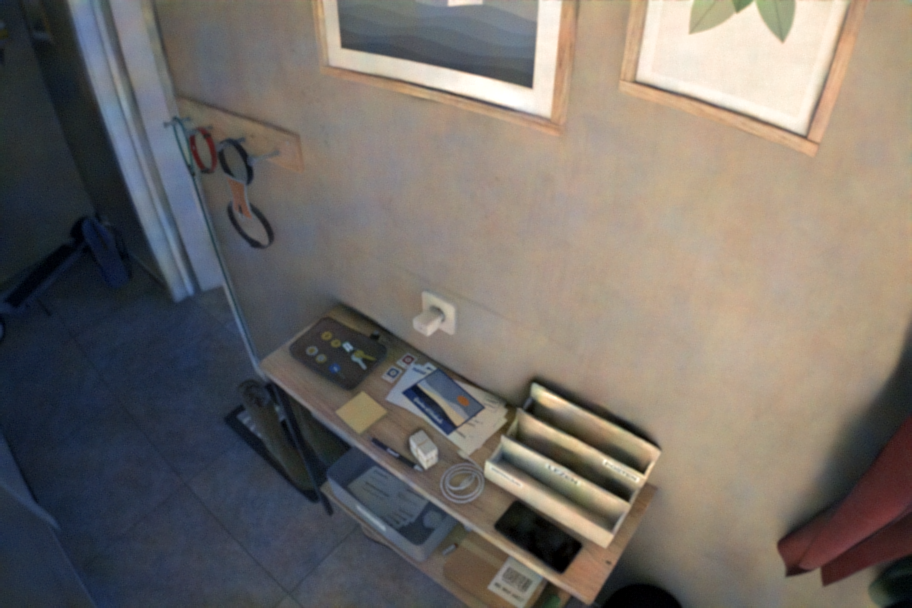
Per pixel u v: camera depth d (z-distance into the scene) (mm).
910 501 441
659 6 482
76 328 2336
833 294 531
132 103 1864
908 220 433
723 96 494
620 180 644
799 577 800
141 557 1506
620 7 516
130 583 1431
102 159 2159
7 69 2090
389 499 1500
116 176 2127
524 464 926
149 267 2562
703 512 880
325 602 1451
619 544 835
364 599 1465
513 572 1255
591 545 836
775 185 516
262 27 912
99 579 1425
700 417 769
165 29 1150
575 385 919
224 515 1655
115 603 1372
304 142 1033
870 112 408
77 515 1592
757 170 521
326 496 1596
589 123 627
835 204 480
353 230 1094
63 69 1927
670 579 1072
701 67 492
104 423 1914
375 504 1487
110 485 1702
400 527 1436
